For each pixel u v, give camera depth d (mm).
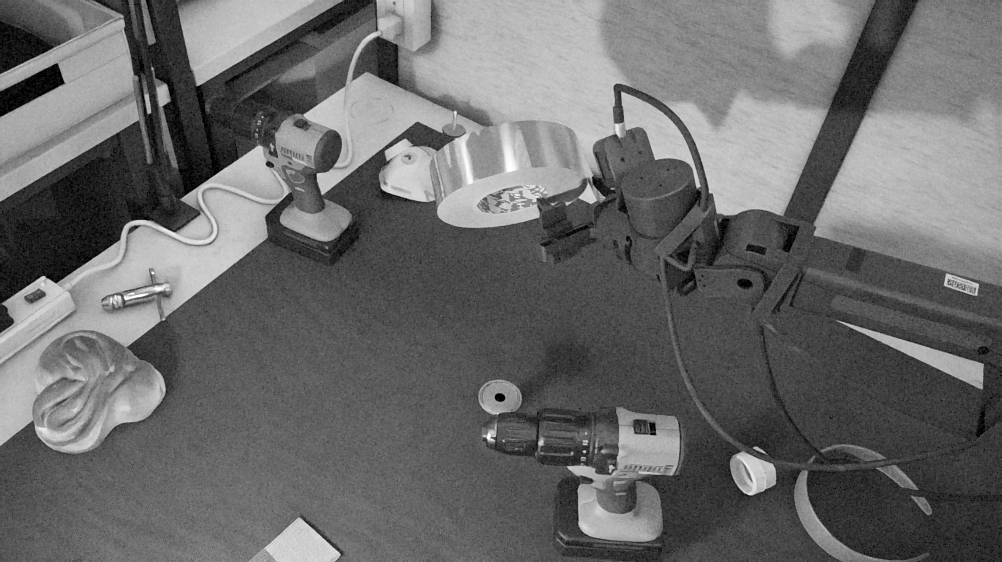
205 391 1015
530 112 1354
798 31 1031
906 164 1053
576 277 1182
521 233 1235
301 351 1065
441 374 1054
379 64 1473
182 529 896
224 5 1344
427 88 1454
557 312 1136
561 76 1276
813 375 1092
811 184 1135
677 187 713
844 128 1062
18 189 1068
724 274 726
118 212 1596
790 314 1161
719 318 1148
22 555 866
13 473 927
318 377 1039
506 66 1325
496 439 791
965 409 1070
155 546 881
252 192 1260
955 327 681
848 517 956
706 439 1015
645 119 1236
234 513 912
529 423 787
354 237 1193
